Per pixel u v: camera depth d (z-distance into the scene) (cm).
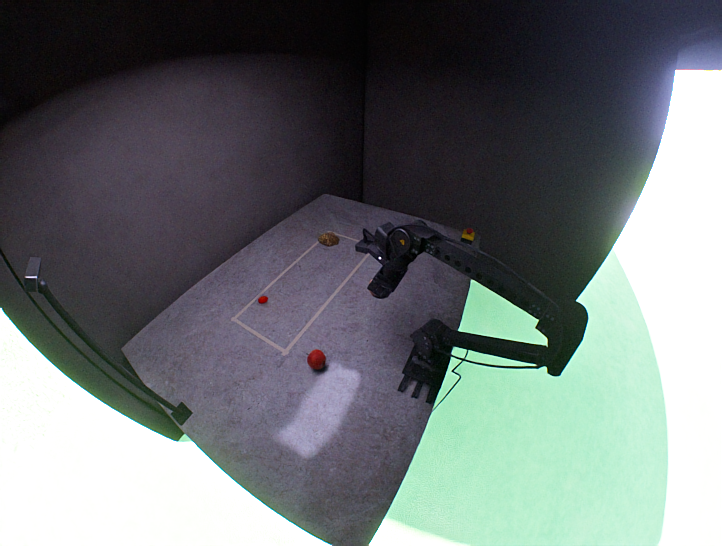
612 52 74.8
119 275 74.5
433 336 64.3
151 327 85.8
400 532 89.1
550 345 36.5
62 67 25.3
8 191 24.7
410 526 91.6
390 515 97.2
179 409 60.0
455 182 197.1
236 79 89.7
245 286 107.4
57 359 49.7
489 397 150.8
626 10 44.7
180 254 99.8
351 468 55.2
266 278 111.9
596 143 120.3
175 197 88.7
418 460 121.9
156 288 92.3
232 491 100.7
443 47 135.9
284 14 89.6
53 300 24.6
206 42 67.8
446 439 131.0
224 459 53.5
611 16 56.6
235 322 91.9
